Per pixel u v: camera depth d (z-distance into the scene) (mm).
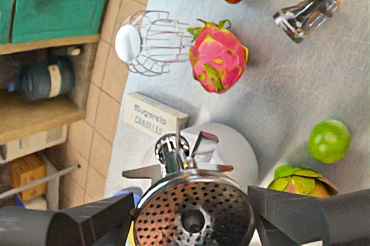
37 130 1928
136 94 558
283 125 422
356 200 70
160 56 522
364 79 338
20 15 1364
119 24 1826
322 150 328
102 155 2252
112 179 694
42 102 2127
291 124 414
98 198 2451
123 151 643
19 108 1972
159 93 544
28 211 74
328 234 65
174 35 494
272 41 401
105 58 1975
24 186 2071
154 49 526
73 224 82
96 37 1920
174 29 491
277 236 112
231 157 395
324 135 331
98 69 2044
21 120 1873
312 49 370
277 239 111
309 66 379
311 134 349
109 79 1998
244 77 440
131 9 1739
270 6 388
